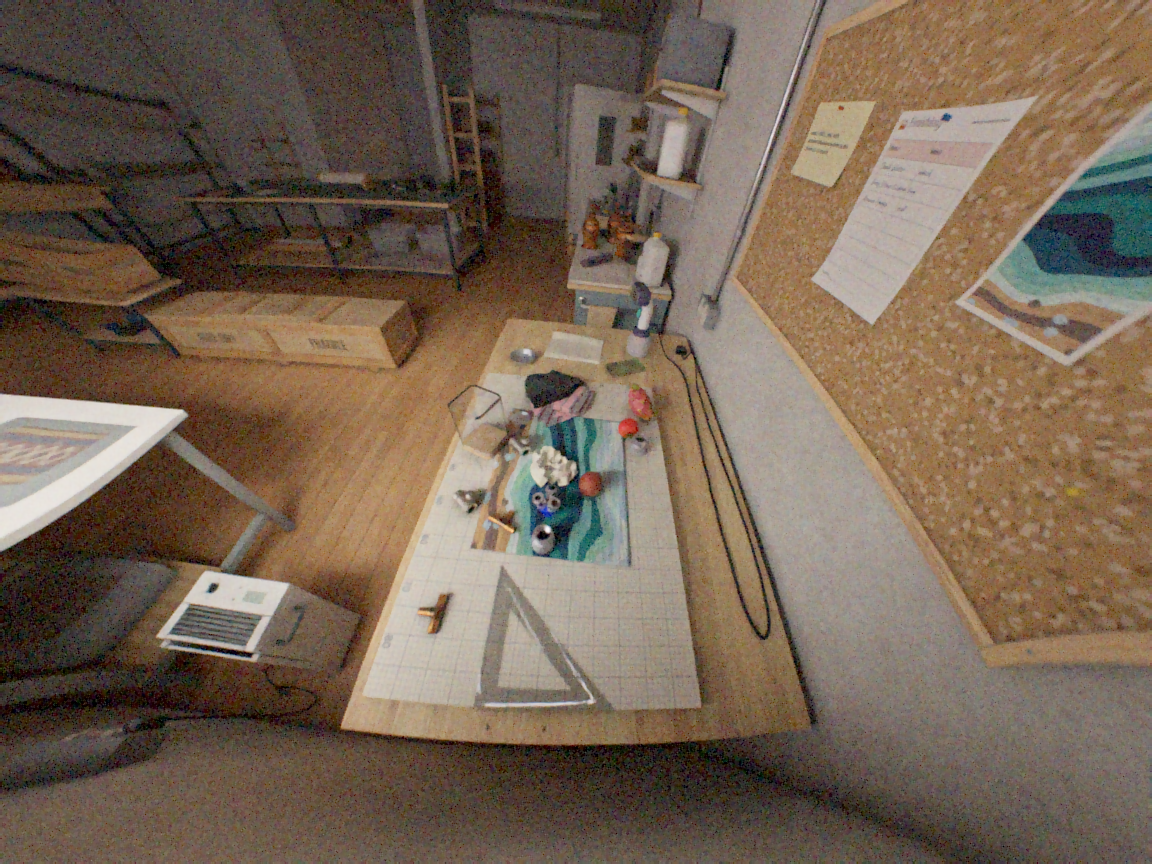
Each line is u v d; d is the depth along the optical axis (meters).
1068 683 0.230
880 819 0.363
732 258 1.043
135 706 0.877
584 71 4.379
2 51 2.423
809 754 0.512
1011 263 0.289
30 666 0.732
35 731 0.672
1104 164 0.226
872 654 0.433
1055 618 0.237
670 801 0.521
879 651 0.422
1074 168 0.241
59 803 0.388
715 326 1.158
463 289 3.398
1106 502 0.216
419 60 4.789
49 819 0.360
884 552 0.441
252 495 1.183
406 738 0.968
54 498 0.626
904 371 0.423
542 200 5.810
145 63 3.021
